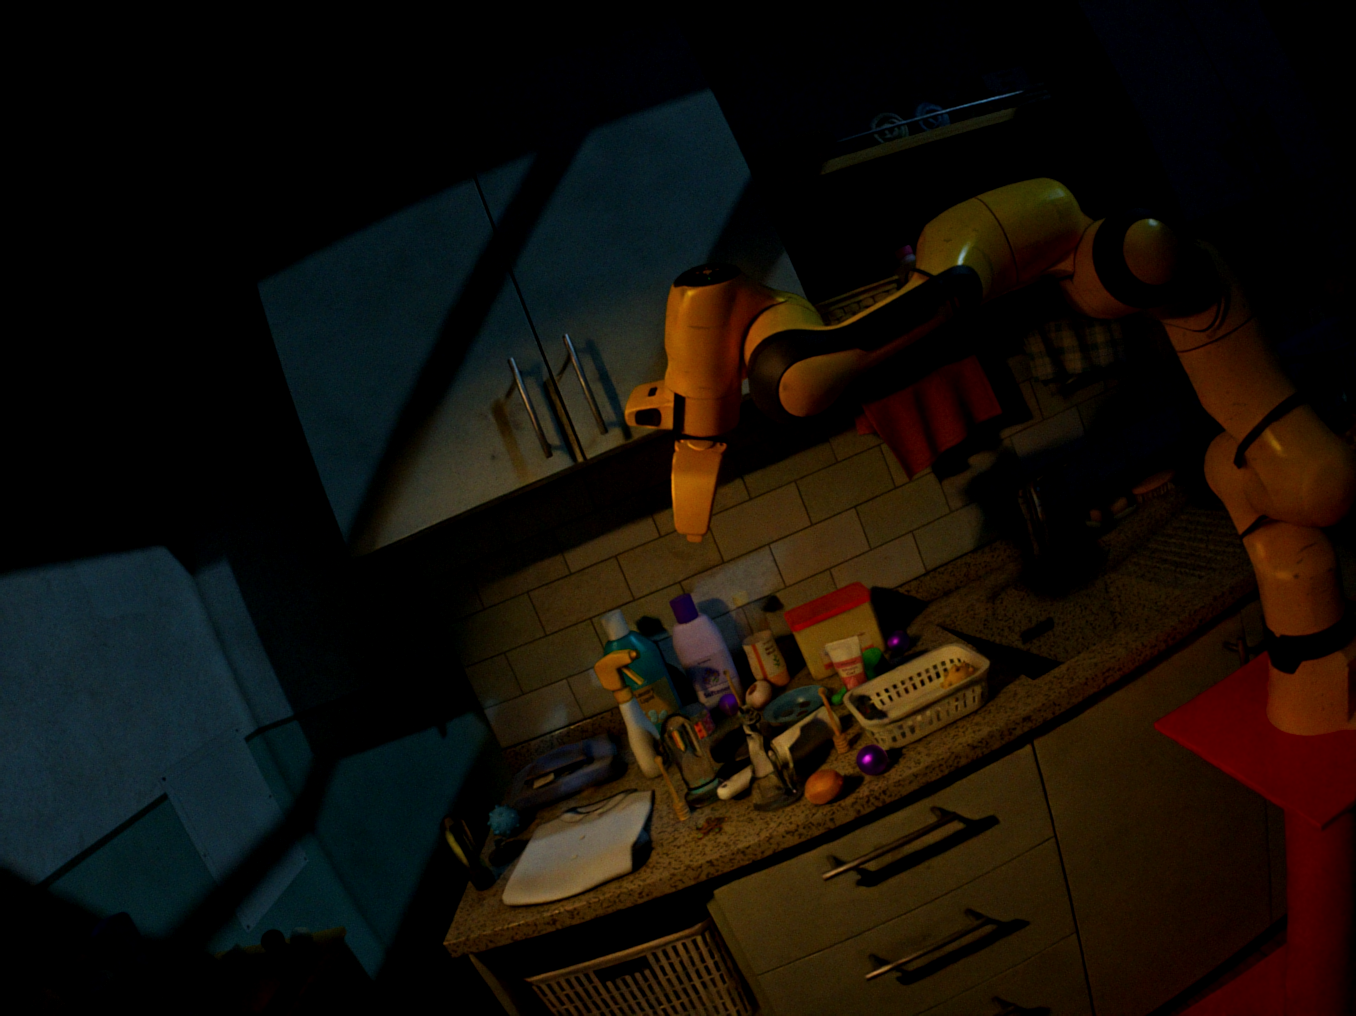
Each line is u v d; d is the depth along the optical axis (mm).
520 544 1400
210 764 1175
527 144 1093
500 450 1105
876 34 1422
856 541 1435
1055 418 1453
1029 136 1361
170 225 1346
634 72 1098
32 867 671
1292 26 1490
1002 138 1313
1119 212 594
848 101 1422
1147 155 1178
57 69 1020
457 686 1412
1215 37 1158
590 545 1407
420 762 1412
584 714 1415
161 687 1134
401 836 1413
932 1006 883
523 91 1089
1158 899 901
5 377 949
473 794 1420
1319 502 548
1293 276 1487
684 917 1059
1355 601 629
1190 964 912
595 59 1094
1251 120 1167
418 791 1413
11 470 917
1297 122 1175
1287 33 1489
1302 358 1183
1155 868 897
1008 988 889
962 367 1353
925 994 881
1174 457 1462
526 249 1098
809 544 1430
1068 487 1459
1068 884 890
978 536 1450
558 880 886
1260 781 620
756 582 1427
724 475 1417
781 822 859
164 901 887
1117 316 680
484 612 1399
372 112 1368
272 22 1281
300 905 1226
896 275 1315
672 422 770
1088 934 894
